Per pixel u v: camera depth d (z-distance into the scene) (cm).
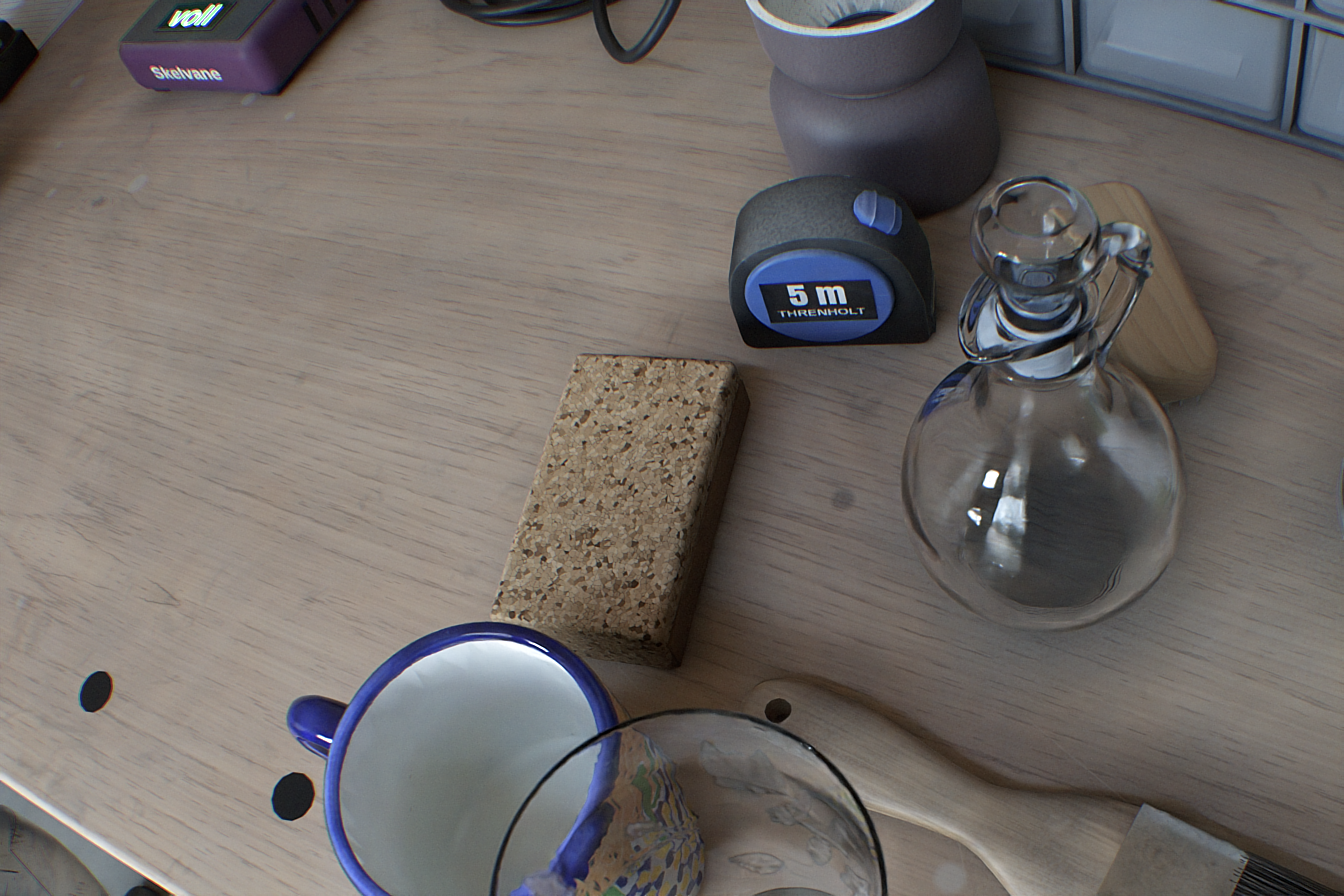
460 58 61.1
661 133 56.3
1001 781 43.4
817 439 49.0
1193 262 49.5
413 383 53.2
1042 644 44.8
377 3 64.7
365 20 64.3
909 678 45.1
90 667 51.2
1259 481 45.7
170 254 59.7
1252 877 39.6
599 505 46.0
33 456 56.5
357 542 50.8
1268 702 42.8
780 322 48.4
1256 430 46.4
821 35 42.7
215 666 49.9
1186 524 45.5
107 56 69.6
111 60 69.2
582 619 44.5
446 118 59.3
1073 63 52.6
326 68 63.1
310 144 60.7
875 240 44.4
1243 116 51.2
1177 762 42.7
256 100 63.4
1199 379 44.4
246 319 56.7
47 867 93.2
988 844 41.4
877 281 45.7
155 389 56.2
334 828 35.9
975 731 44.1
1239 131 51.7
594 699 36.0
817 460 48.7
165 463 54.4
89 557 53.3
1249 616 44.0
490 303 54.1
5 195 66.0
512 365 52.6
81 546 53.7
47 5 75.3
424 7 63.6
